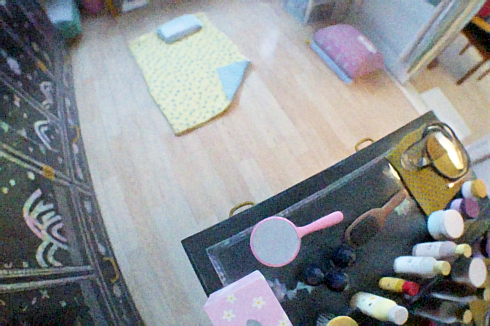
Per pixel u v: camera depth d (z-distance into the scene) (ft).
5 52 2.329
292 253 1.613
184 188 4.205
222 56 5.215
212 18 5.808
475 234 1.501
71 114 4.102
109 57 5.361
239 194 4.173
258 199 4.144
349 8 5.385
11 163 1.995
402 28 4.251
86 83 5.081
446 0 2.850
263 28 5.654
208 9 5.969
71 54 5.491
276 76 5.064
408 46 4.093
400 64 4.824
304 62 5.236
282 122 4.658
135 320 3.021
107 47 5.505
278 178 4.271
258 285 1.223
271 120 4.671
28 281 1.599
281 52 5.337
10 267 1.475
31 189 2.199
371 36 5.185
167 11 5.980
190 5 6.062
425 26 3.513
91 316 2.182
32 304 1.509
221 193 4.178
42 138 2.794
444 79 5.292
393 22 4.376
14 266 1.524
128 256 3.788
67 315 1.843
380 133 4.613
